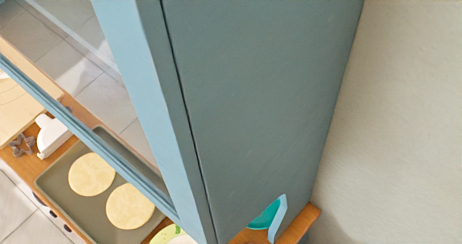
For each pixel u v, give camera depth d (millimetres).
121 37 336
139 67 355
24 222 2140
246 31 407
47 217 2149
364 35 675
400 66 668
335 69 698
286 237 1198
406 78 677
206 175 534
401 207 946
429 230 933
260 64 471
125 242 1207
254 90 499
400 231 1022
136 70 365
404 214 958
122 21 313
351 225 1182
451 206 823
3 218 2153
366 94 767
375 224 1083
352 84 774
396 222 1005
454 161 732
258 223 1212
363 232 1161
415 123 733
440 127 700
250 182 694
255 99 516
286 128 676
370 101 773
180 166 484
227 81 435
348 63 744
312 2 483
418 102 695
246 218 805
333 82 732
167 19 312
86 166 1309
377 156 875
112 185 1284
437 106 673
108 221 1236
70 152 1321
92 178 1291
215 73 407
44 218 2145
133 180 776
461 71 599
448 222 865
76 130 826
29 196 2200
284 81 555
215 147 506
